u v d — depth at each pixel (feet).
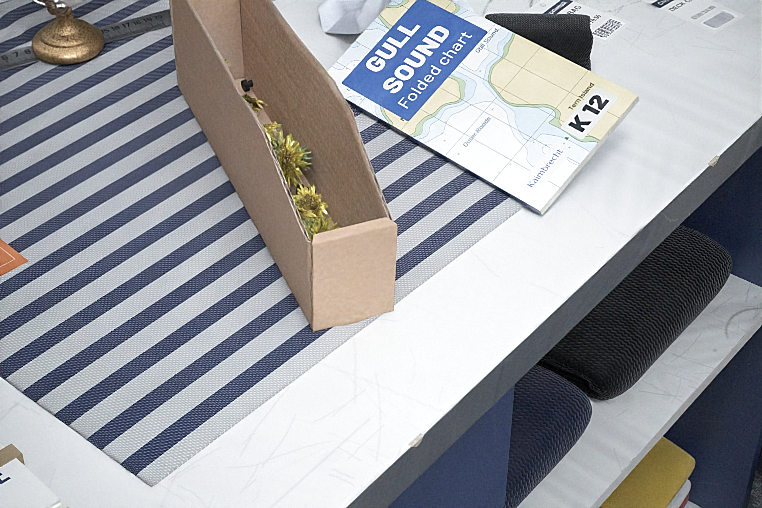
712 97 4.168
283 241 3.450
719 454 6.241
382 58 4.124
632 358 5.142
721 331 5.468
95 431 3.176
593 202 3.800
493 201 3.785
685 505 6.476
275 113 3.971
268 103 4.014
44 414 3.221
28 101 4.122
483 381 3.317
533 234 3.700
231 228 3.700
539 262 3.618
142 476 3.081
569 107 3.857
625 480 6.172
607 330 5.195
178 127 4.031
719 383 6.039
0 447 3.066
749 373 5.912
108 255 3.619
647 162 3.933
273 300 3.495
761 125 4.126
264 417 3.218
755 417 6.010
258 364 3.327
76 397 3.252
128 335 3.402
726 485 6.307
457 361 3.353
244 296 3.506
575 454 5.001
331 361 3.351
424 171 3.886
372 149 3.959
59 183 3.838
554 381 5.003
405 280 3.548
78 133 4.008
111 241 3.659
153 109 4.096
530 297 3.520
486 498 3.805
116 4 4.524
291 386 3.290
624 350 5.146
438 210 3.755
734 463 6.212
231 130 3.665
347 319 3.417
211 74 3.730
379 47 4.147
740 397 6.006
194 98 3.994
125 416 3.207
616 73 4.259
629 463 4.974
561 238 3.689
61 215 3.737
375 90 4.075
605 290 3.685
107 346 3.374
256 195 3.590
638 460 5.037
